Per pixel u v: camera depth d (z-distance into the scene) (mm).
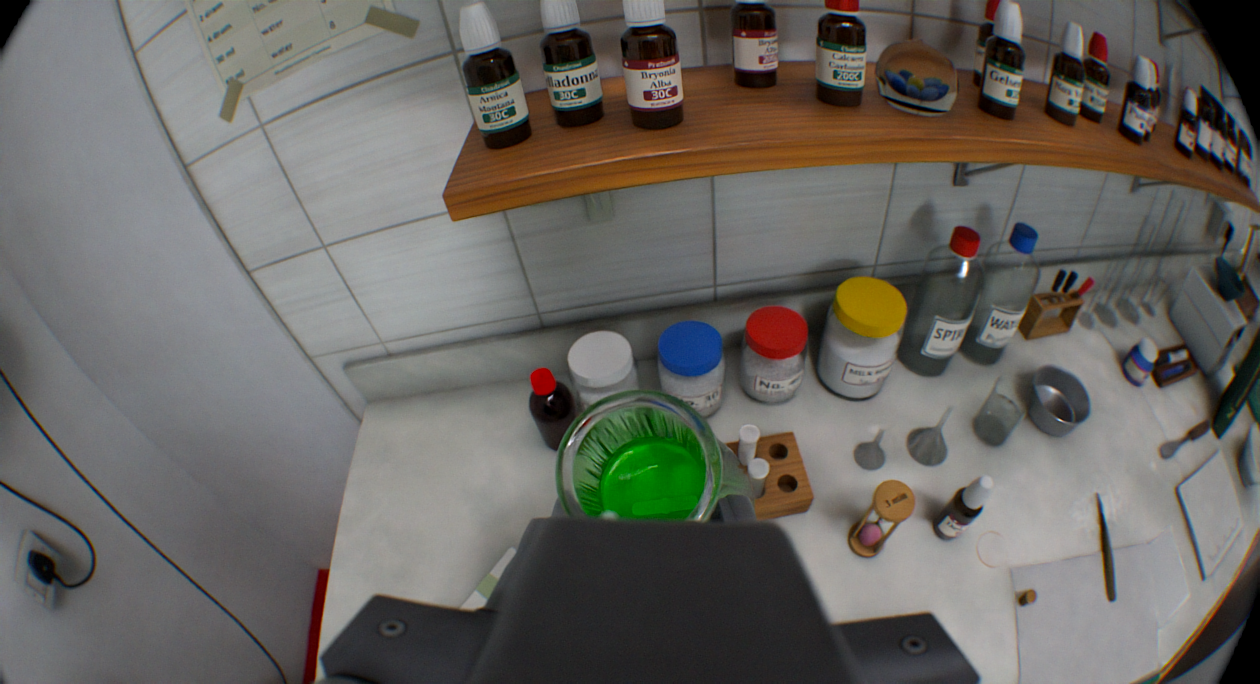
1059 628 303
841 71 260
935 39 331
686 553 52
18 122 209
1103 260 515
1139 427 403
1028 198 458
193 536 778
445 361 592
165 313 497
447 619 69
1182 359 431
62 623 359
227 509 907
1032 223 486
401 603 72
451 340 586
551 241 494
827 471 480
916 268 544
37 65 175
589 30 340
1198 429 348
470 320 565
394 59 338
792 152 259
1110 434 414
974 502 350
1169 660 200
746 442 436
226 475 806
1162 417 396
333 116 366
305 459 767
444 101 374
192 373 586
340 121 371
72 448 502
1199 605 211
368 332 564
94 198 348
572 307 562
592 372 496
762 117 277
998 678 299
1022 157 250
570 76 272
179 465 778
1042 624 314
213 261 455
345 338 567
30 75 176
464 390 629
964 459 453
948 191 459
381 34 319
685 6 327
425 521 511
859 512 444
